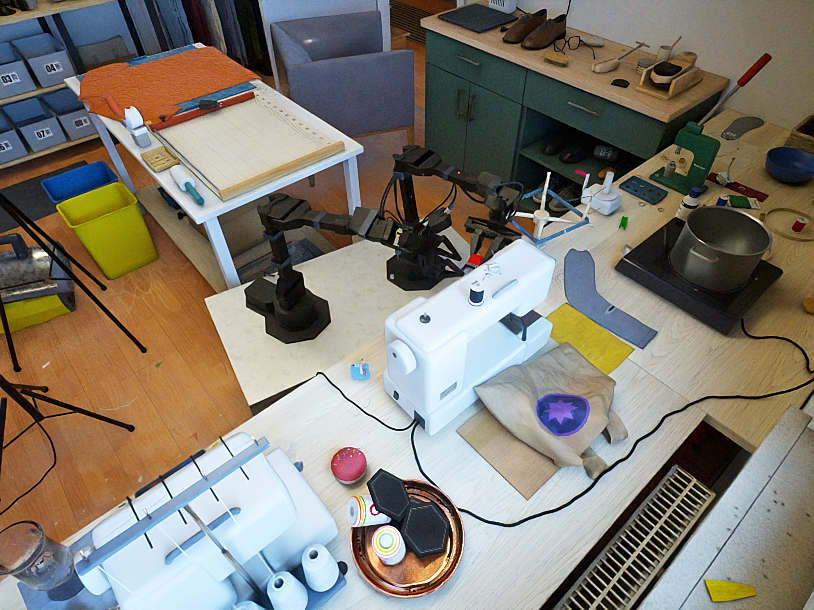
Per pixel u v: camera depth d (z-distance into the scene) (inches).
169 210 106.90
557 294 56.31
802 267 58.94
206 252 97.62
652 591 30.06
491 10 105.23
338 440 44.44
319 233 110.58
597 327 52.94
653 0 86.72
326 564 33.01
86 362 87.27
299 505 37.23
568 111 89.46
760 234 52.65
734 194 68.87
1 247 108.30
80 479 73.00
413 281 67.66
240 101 85.05
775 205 67.11
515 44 94.43
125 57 141.78
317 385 48.38
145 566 27.18
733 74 83.05
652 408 46.35
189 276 101.67
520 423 42.68
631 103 78.92
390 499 38.52
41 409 80.98
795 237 61.95
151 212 106.47
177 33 145.47
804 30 73.53
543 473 42.04
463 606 35.64
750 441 44.03
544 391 47.14
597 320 53.47
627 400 46.95
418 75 165.56
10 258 85.76
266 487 30.09
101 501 70.79
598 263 59.71
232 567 30.59
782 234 62.58
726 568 30.84
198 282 100.47
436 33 104.23
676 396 47.20
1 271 84.63
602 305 54.87
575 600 37.23
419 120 144.87
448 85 108.93
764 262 55.81
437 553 37.61
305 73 103.11
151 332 91.75
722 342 51.50
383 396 47.47
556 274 58.50
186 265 103.90
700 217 55.32
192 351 88.70
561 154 100.60
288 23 118.77
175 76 92.79
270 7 122.31
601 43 92.27
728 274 51.15
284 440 44.48
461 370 41.25
